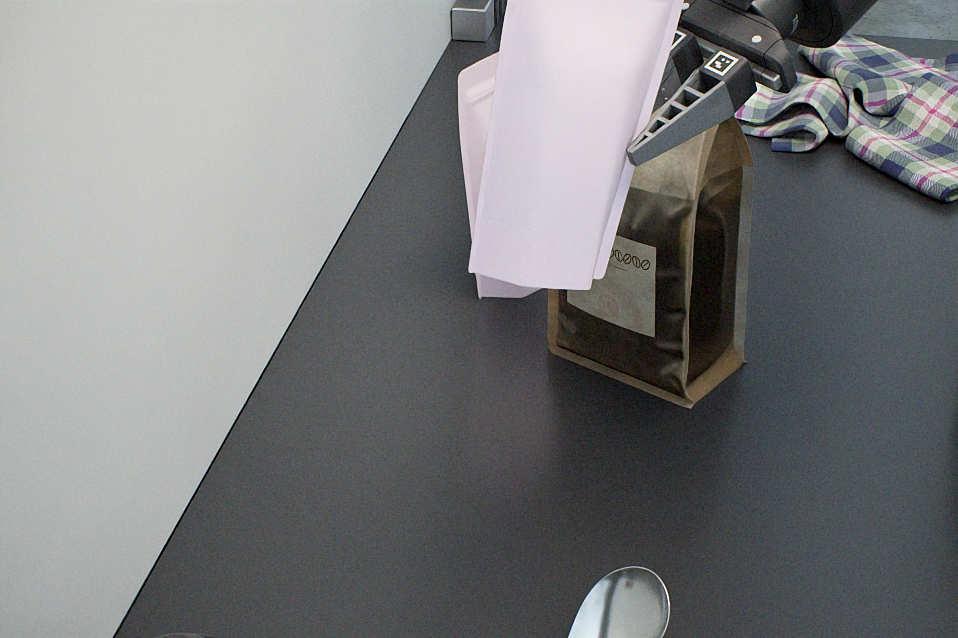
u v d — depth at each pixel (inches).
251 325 62.11
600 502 57.48
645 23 49.07
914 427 59.98
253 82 60.23
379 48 73.37
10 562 46.68
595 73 48.24
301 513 57.51
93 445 50.86
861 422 60.28
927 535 55.73
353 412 61.61
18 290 45.80
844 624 52.78
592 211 49.11
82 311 49.43
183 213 55.55
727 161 59.05
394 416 61.36
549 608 53.72
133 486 53.77
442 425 60.88
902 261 67.91
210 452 59.50
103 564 52.21
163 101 53.36
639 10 48.94
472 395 62.15
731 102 50.15
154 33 52.31
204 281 57.68
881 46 81.28
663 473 58.51
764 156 74.44
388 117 75.44
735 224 60.09
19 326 46.02
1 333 45.15
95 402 50.74
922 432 59.76
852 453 59.01
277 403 62.14
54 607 49.38
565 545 55.91
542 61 47.48
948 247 68.58
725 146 58.80
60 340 48.31
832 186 72.38
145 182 52.65
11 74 44.44
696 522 56.57
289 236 65.02
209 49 56.35
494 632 53.00
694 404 61.36
